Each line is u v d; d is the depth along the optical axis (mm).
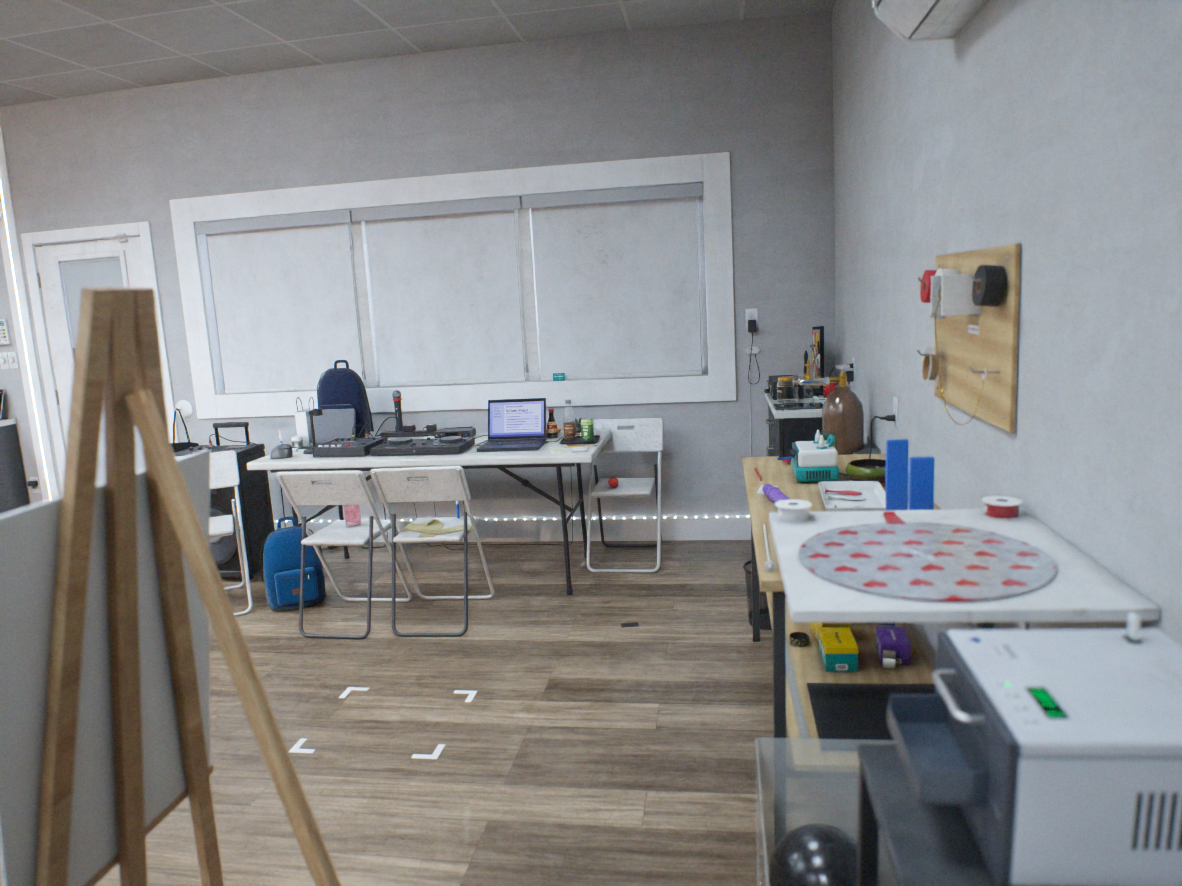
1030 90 1655
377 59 4694
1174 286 1151
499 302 4898
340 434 4600
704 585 4162
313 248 4997
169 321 5188
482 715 2961
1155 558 1224
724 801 2379
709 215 4565
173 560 1273
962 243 2169
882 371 3303
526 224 4792
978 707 956
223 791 2548
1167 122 1149
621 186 4607
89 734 1153
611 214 4700
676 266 4697
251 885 2111
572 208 4726
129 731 1214
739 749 2649
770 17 4347
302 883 2113
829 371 4643
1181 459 1147
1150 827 844
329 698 3147
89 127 5030
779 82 4402
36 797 1061
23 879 1050
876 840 1214
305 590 4071
